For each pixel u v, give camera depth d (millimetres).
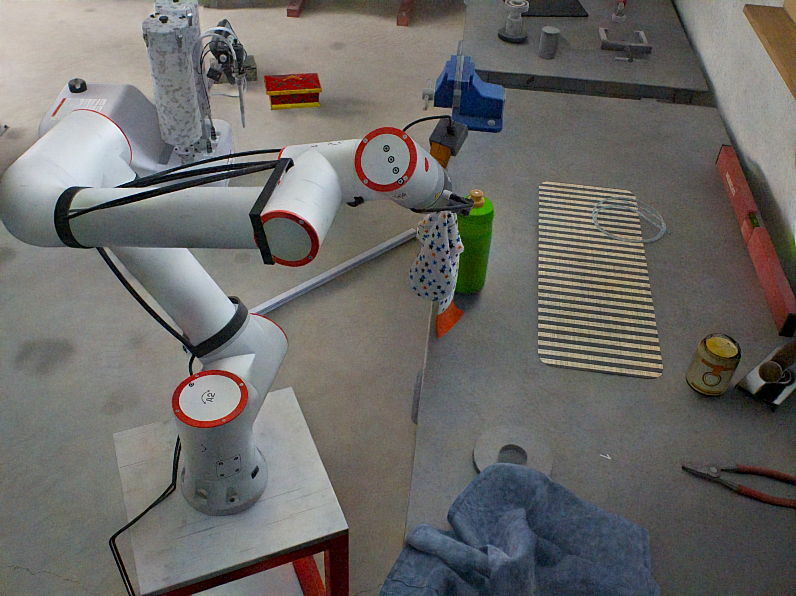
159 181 1026
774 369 1238
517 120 1987
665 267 1557
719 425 1254
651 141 1933
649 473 1178
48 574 1917
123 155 1159
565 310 1446
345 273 2831
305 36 4377
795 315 1382
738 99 1980
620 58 2248
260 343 1304
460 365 1334
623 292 1490
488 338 1386
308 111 3726
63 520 2032
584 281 1511
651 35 2435
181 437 1210
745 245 1622
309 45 4289
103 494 2096
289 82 3702
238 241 933
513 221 1655
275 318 2640
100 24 4411
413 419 1336
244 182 3250
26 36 4261
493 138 1914
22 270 2778
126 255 1178
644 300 1475
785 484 1171
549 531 1068
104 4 4633
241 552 1240
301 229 890
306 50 4239
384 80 4001
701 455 1207
